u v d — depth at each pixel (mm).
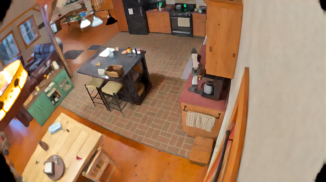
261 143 225
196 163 2276
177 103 3287
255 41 476
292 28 151
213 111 2051
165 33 5603
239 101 563
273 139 176
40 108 2955
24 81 1136
